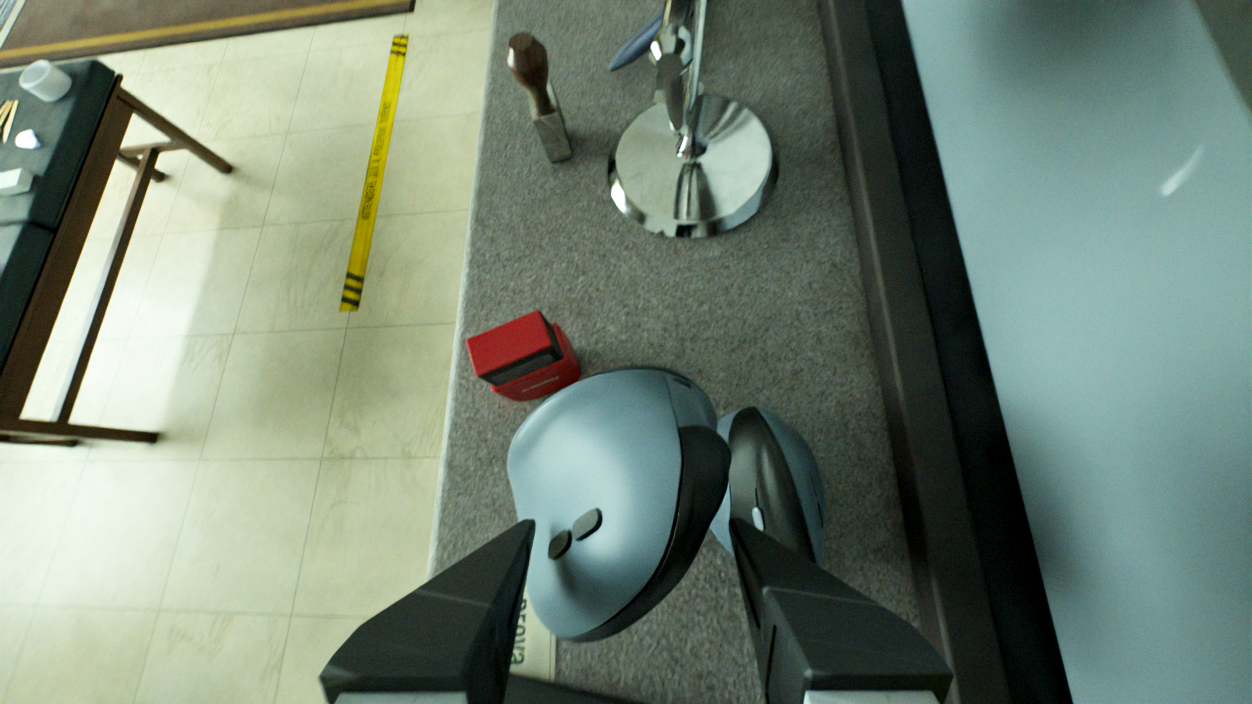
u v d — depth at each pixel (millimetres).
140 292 1687
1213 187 147
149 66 2066
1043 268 216
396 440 1383
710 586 263
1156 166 164
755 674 248
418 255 1570
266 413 1469
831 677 78
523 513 158
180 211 1779
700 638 256
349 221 1654
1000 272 245
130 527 1416
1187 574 159
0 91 1392
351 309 1541
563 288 333
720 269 320
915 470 245
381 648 83
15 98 1373
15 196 1246
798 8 380
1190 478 157
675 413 127
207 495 1413
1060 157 205
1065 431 207
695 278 321
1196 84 151
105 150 1411
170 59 2060
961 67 272
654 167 335
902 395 257
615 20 403
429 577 287
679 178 328
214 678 1251
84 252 1783
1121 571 183
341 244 1628
